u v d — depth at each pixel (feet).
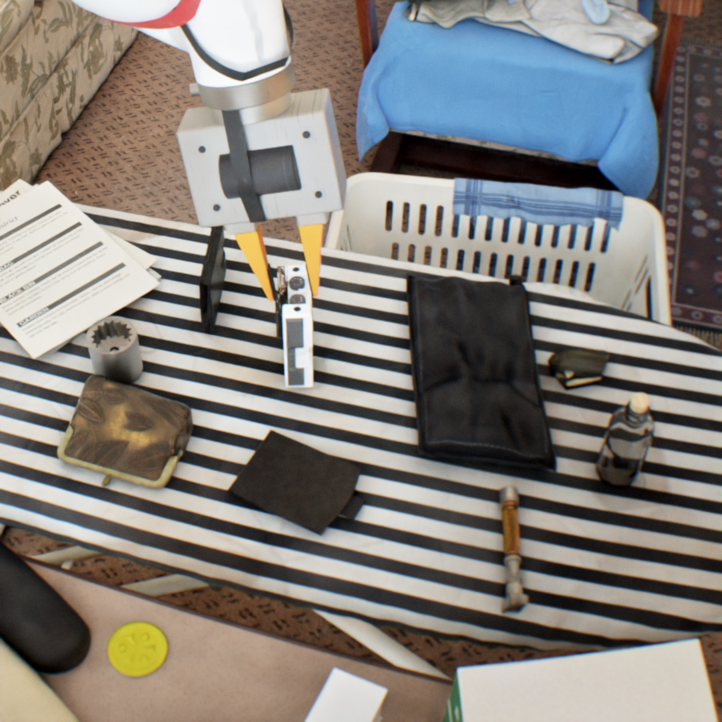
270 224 7.495
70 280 3.736
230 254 3.777
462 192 6.357
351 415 3.209
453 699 2.191
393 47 6.893
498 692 2.093
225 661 2.868
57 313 3.630
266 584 2.872
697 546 2.677
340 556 2.864
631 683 2.044
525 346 3.140
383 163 7.472
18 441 3.306
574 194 6.161
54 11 7.939
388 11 9.193
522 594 2.623
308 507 2.955
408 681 2.738
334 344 3.418
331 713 2.474
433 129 7.059
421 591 2.742
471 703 2.087
